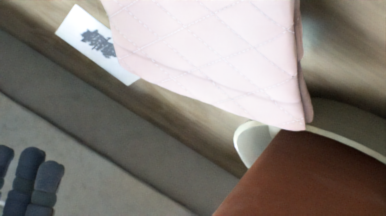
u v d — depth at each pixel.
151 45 0.281
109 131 0.471
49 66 0.474
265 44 0.238
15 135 0.432
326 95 0.306
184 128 0.446
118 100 0.468
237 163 0.451
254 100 0.268
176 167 0.475
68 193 0.429
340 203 0.284
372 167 0.297
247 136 0.349
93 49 0.408
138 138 0.474
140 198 0.439
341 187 0.289
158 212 0.439
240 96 0.272
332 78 0.290
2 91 0.461
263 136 0.363
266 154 0.323
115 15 0.279
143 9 0.262
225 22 0.240
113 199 0.435
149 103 0.440
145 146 0.474
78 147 0.439
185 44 0.264
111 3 0.273
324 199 0.285
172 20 0.258
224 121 0.398
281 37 0.232
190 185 0.473
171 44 0.271
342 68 0.279
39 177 0.349
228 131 0.409
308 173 0.295
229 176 0.482
